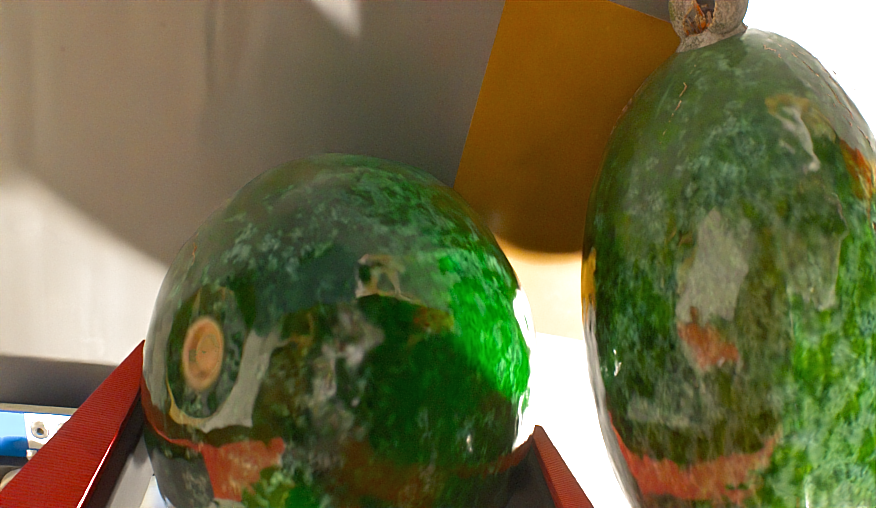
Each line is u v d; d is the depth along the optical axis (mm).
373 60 96
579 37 99
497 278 81
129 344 115
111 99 94
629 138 87
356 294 64
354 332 63
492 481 77
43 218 101
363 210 69
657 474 83
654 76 90
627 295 82
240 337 61
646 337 80
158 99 95
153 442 67
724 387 75
